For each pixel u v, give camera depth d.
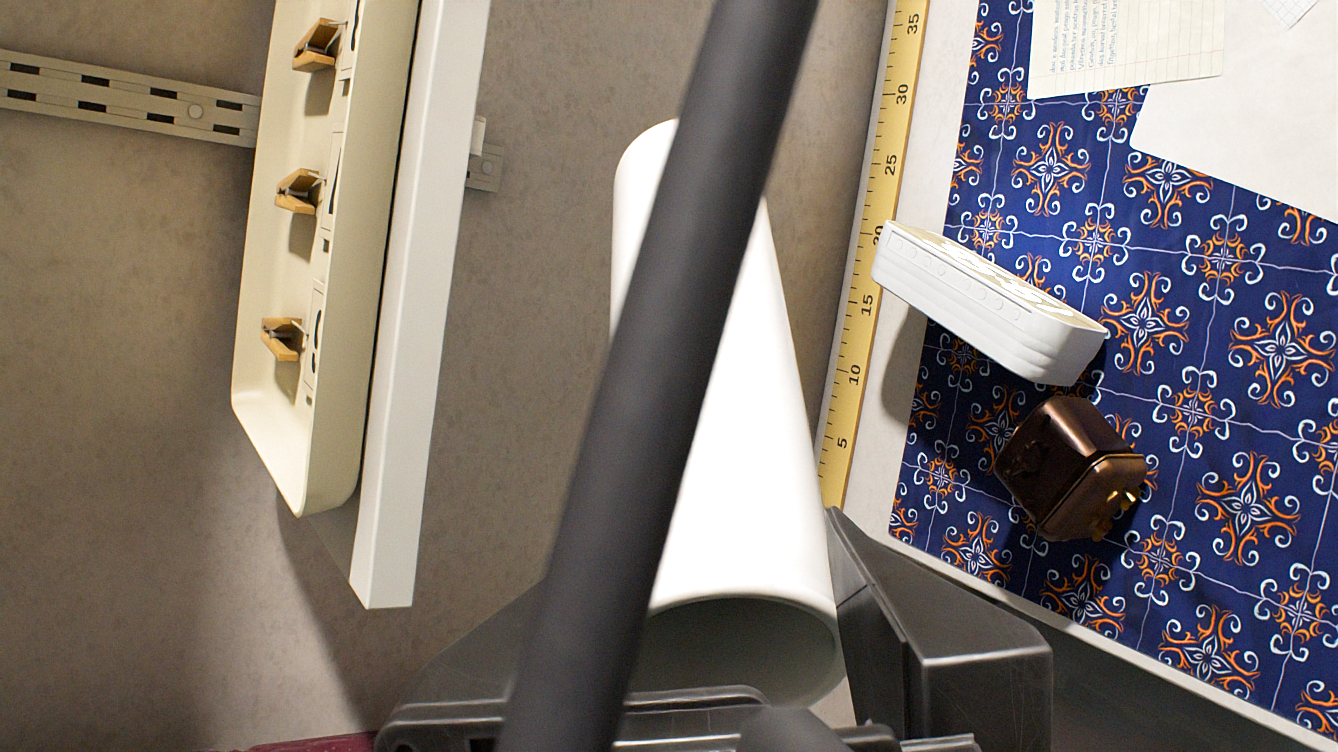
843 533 0.188
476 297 0.536
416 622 0.552
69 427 0.424
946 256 0.532
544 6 0.525
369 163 0.293
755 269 0.280
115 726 0.459
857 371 0.672
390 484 0.302
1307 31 0.419
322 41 0.388
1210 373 0.459
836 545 0.191
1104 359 0.513
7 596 0.418
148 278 0.433
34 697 0.432
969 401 0.592
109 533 0.443
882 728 0.115
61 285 0.411
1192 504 0.463
